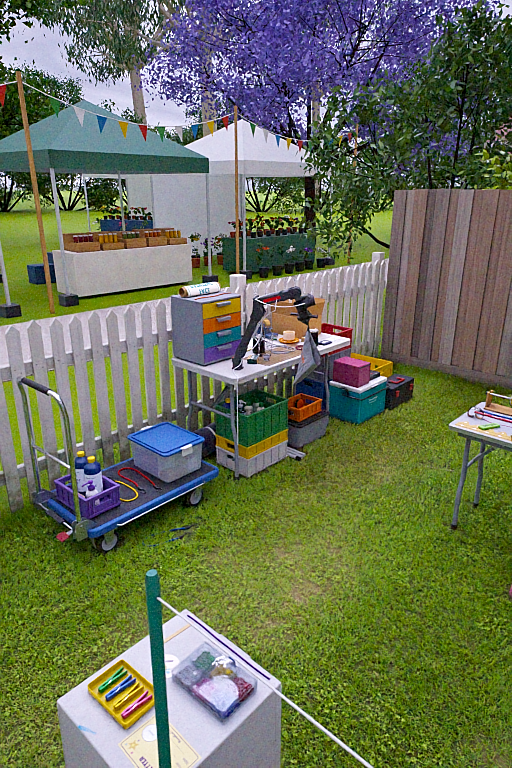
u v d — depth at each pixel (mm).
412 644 2234
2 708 1971
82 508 2723
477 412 2893
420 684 2049
